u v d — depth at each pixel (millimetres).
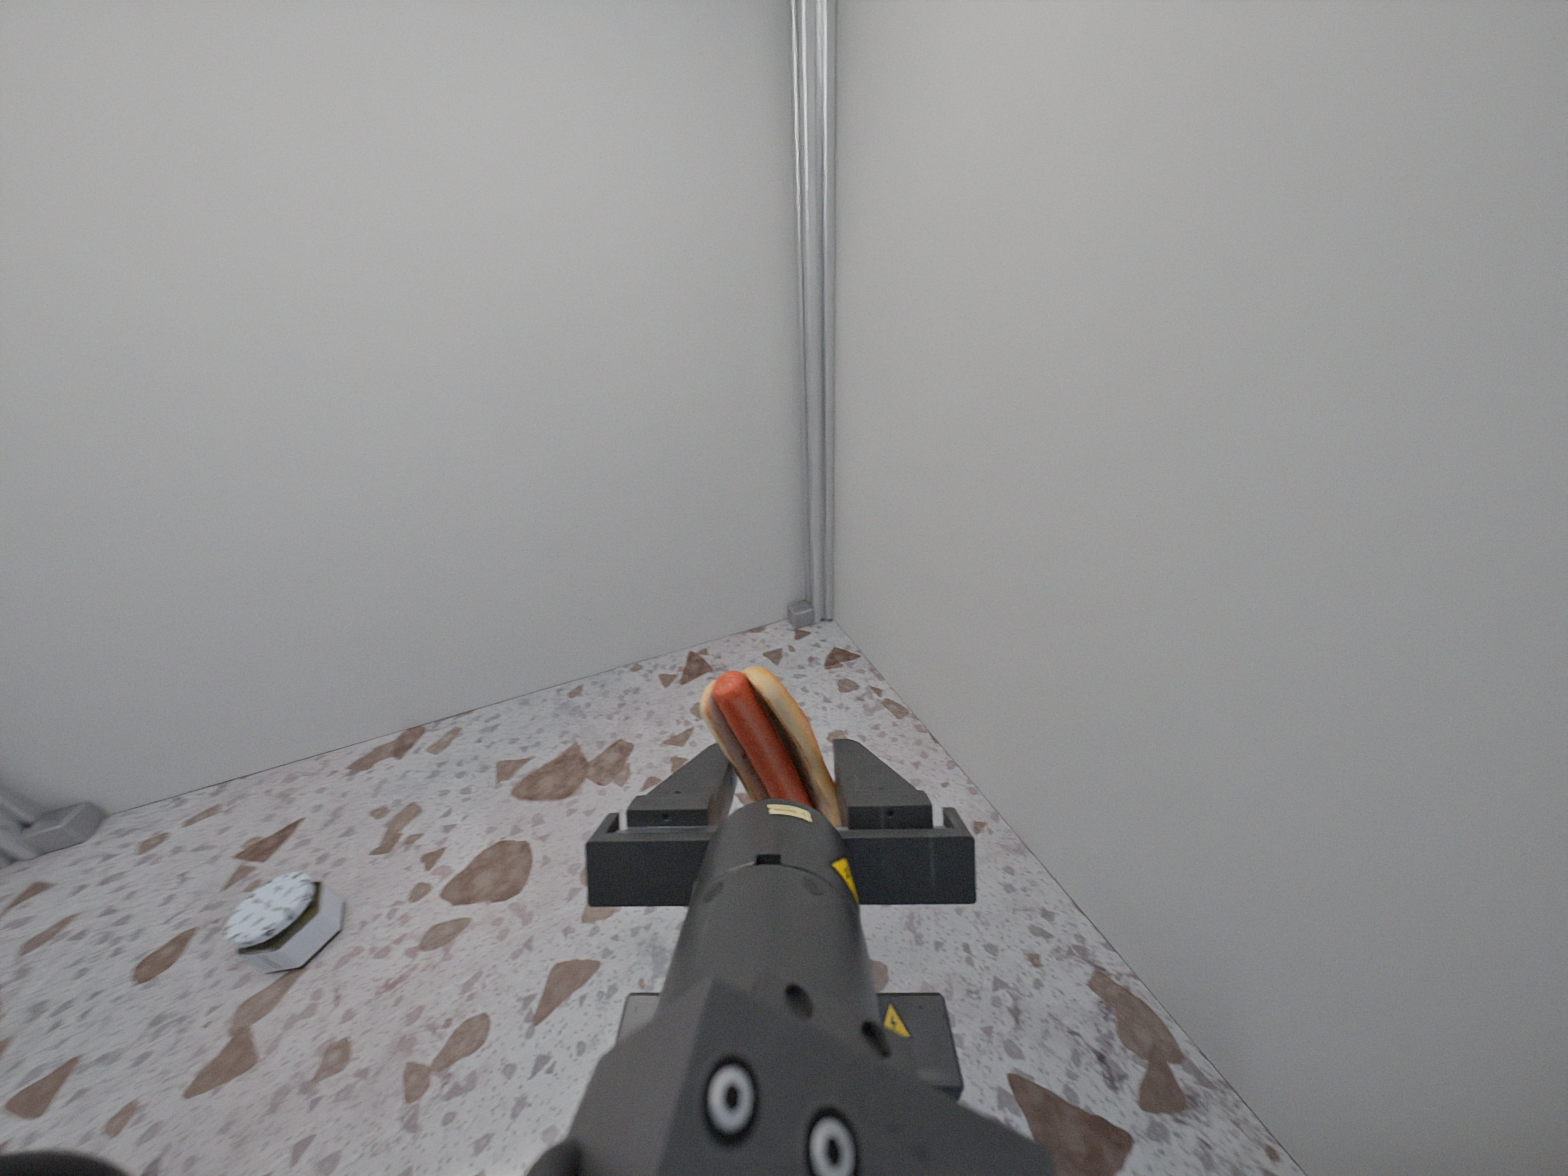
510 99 335
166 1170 257
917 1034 164
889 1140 63
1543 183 122
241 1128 269
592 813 425
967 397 326
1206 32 173
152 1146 265
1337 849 193
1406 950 181
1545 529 133
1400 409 152
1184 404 207
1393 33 137
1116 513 247
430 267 360
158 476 356
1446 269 138
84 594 371
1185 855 255
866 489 487
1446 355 141
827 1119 63
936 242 319
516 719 529
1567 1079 152
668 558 551
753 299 457
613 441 468
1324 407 167
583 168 367
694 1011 69
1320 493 173
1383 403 155
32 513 340
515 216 365
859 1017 88
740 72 376
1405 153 140
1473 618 148
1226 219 180
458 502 441
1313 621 184
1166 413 214
